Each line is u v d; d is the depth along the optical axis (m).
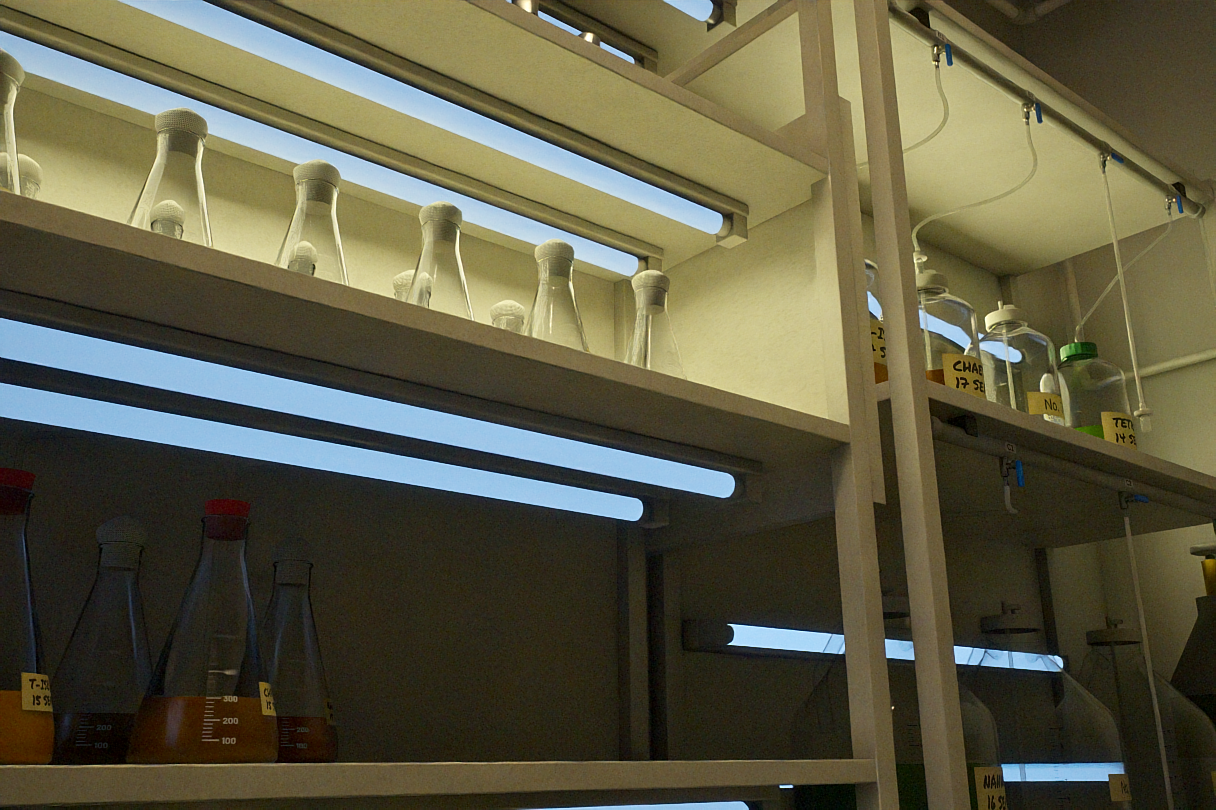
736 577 1.579
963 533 1.963
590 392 1.014
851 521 1.164
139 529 0.953
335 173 0.978
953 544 1.944
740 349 1.390
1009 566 2.042
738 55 1.563
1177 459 2.217
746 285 1.404
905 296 1.248
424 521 1.275
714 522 1.367
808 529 1.705
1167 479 1.602
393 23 1.015
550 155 1.167
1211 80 2.311
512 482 1.219
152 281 0.774
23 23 0.990
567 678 1.349
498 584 1.319
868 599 1.137
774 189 1.315
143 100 1.057
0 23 0.983
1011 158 1.838
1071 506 1.765
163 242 0.752
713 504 1.374
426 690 1.224
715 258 1.459
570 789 0.852
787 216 1.371
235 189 1.226
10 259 0.739
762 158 1.247
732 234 1.327
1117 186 1.931
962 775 1.099
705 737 1.467
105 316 0.821
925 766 1.110
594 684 1.373
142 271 0.759
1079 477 1.446
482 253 1.428
